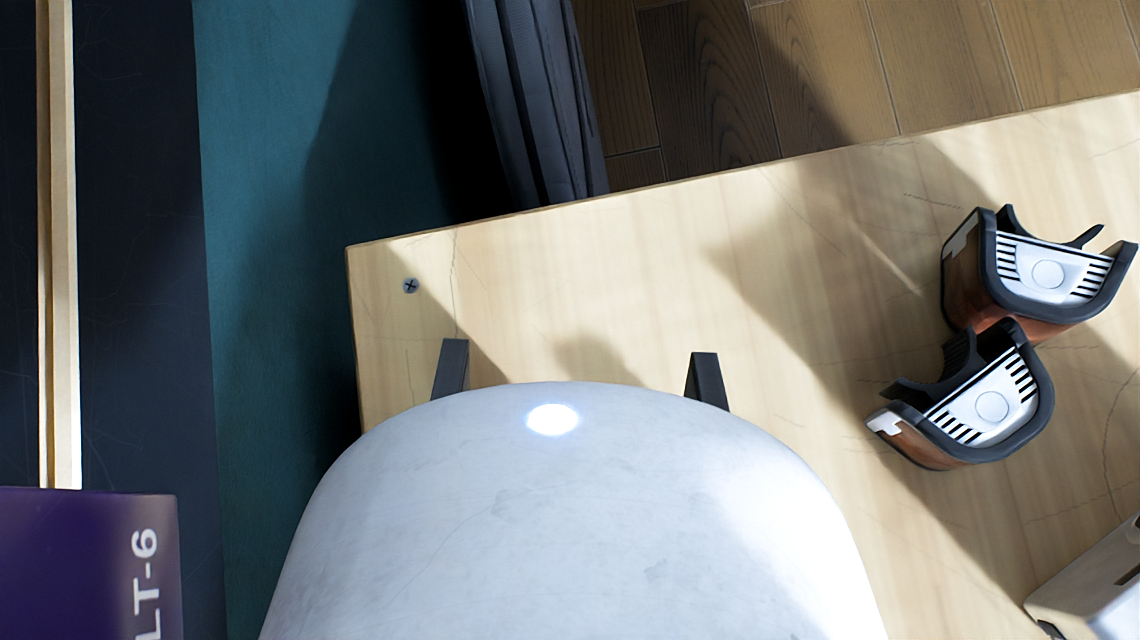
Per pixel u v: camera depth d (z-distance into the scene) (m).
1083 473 0.325
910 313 0.346
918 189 0.356
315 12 0.502
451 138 0.809
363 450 0.108
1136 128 0.348
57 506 0.093
